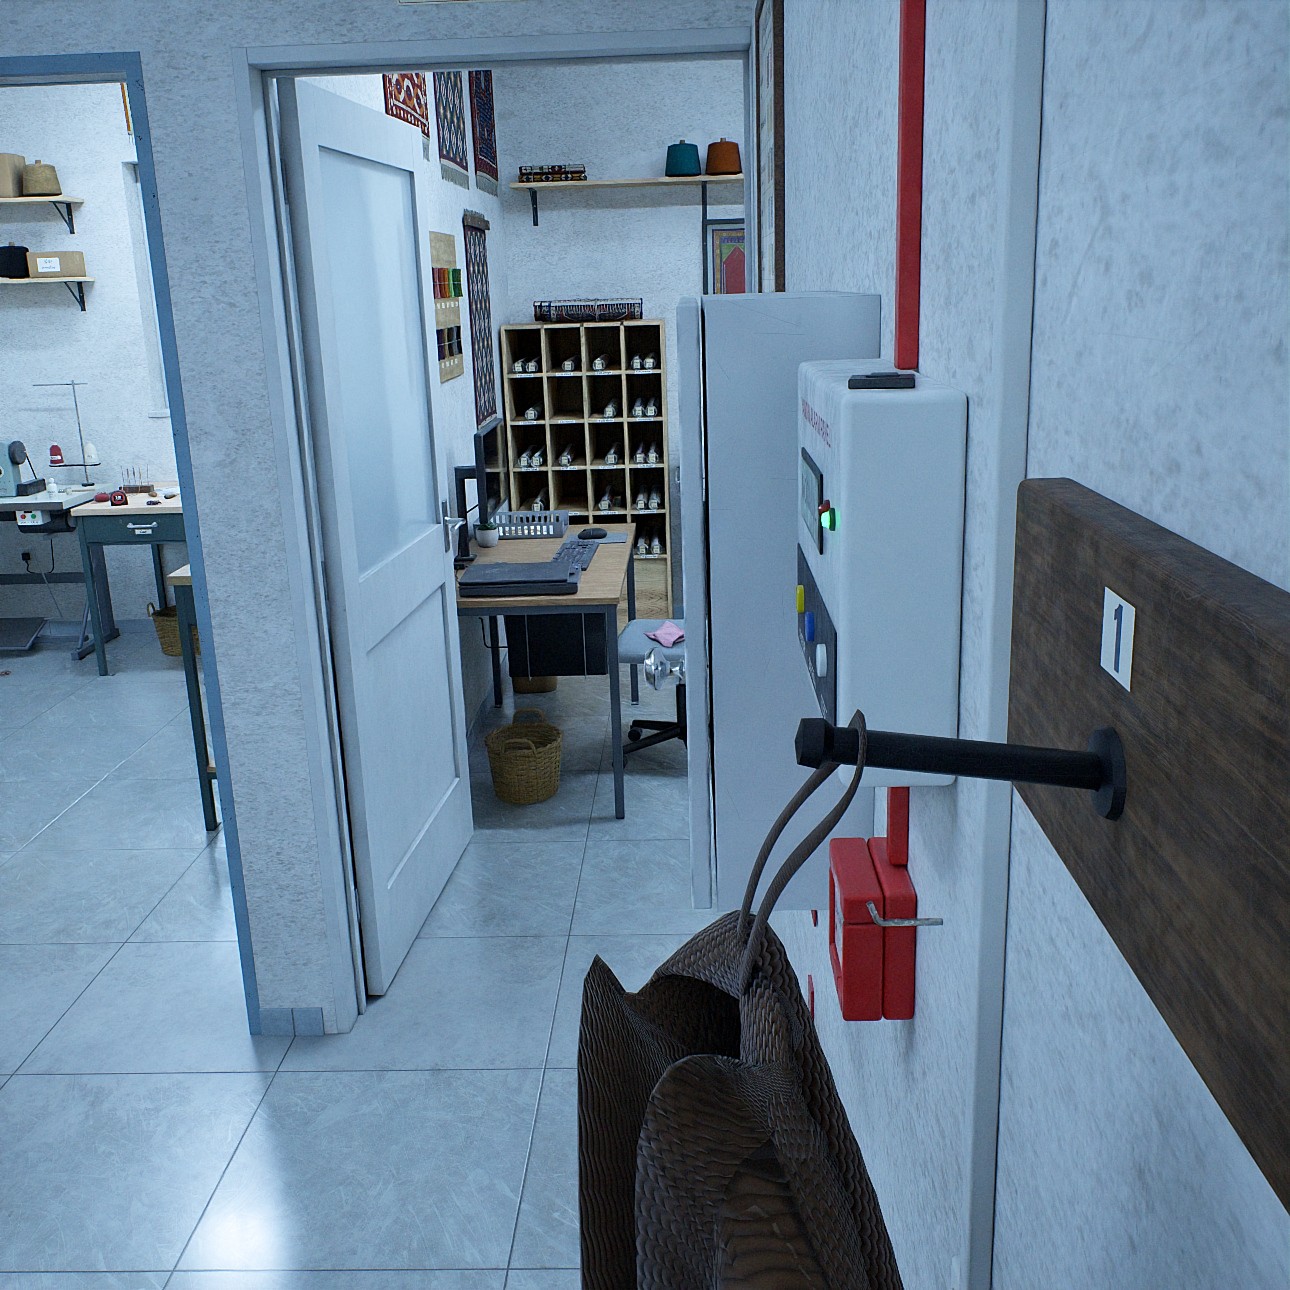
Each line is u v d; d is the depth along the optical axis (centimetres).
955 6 61.7
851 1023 116.6
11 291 627.8
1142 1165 39.0
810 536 78.9
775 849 98.7
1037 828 50.3
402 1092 279.1
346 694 296.2
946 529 62.1
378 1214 242.5
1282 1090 24.8
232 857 290.9
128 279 624.7
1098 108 40.7
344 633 292.3
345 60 247.1
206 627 276.9
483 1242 234.5
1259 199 29.4
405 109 396.7
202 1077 286.9
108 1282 228.0
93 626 588.8
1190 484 33.9
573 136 601.7
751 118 248.3
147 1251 235.1
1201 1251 34.4
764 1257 34.9
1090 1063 44.0
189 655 403.3
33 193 597.3
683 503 92.1
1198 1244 34.6
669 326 623.0
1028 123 47.2
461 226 496.8
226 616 276.3
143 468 648.7
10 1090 284.5
